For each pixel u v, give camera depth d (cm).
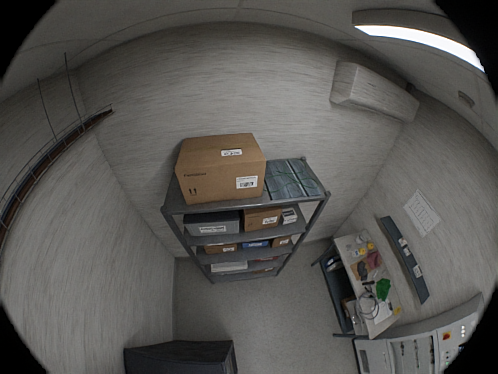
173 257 216.1
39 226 28.9
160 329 116.8
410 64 31.5
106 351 37.7
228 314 173.0
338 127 102.3
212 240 109.2
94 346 31.7
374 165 137.9
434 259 65.3
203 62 63.8
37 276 19.2
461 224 40.5
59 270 35.4
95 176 78.6
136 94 67.0
